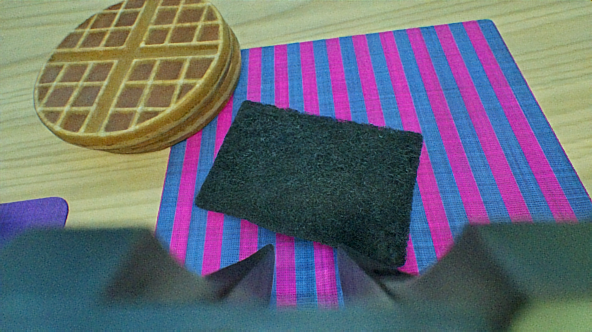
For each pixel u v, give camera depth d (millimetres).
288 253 179
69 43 251
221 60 214
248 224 191
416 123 210
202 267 182
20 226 212
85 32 253
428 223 177
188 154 223
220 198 192
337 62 248
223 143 213
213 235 191
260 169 200
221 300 62
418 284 50
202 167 216
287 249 180
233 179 197
